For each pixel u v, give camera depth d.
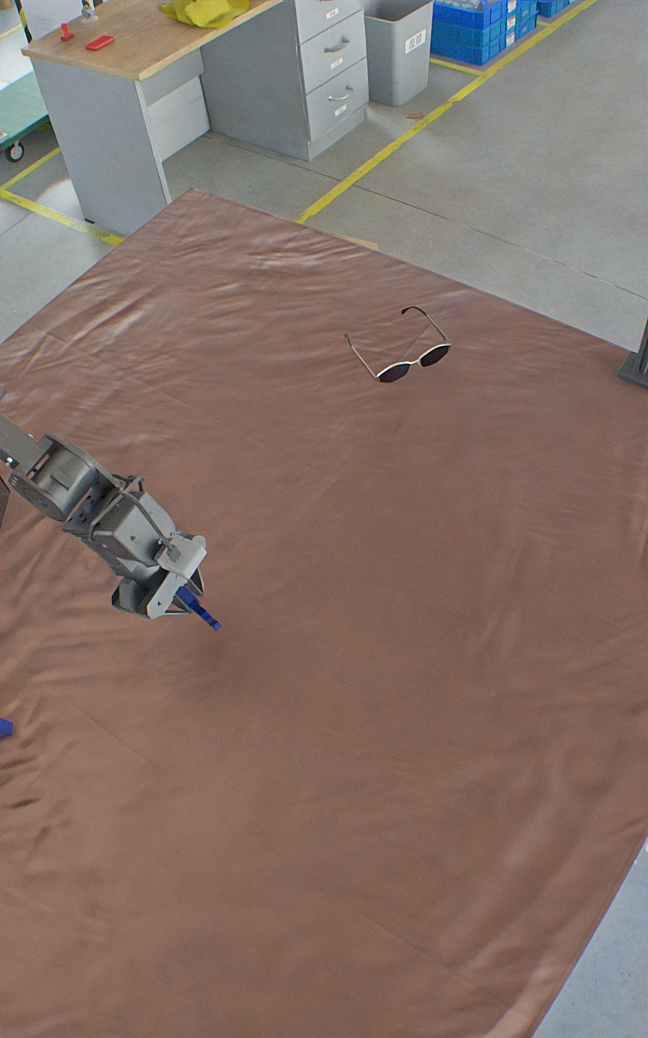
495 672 1.026
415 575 1.113
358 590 1.108
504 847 0.904
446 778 0.956
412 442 1.240
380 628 1.074
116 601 0.980
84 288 1.512
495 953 0.839
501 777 0.951
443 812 0.934
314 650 1.064
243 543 1.164
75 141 2.690
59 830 0.952
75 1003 0.835
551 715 0.988
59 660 1.083
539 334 1.347
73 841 0.944
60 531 1.201
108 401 1.340
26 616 1.125
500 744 0.974
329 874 0.904
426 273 1.452
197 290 1.477
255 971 0.848
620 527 1.128
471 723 0.992
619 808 0.915
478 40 3.418
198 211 1.618
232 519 1.188
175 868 0.919
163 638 1.090
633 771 0.938
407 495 1.187
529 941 0.842
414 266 1.466
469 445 1.228
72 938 0.878
